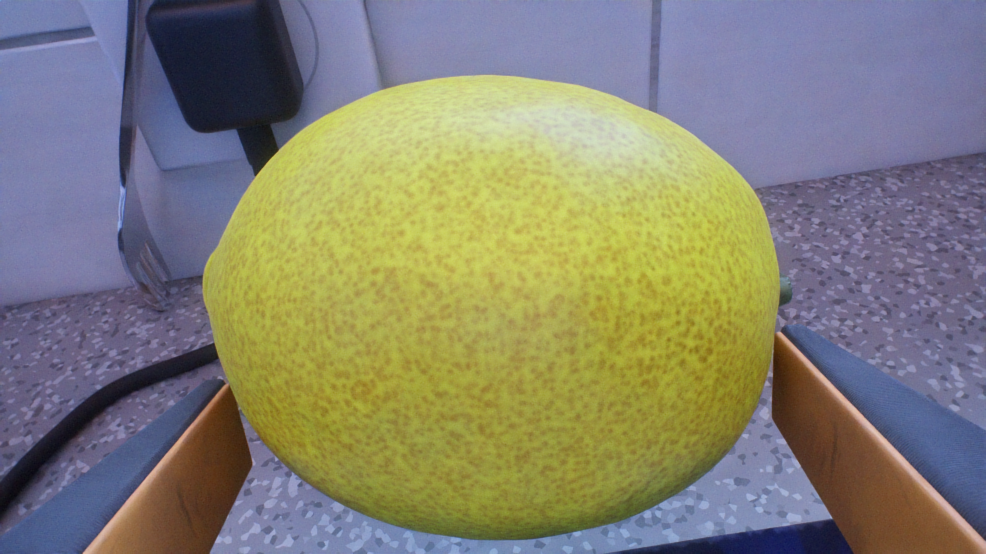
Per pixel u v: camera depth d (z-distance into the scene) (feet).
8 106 0.792
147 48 0.735
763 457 0.649
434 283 0.280
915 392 0.299
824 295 0.801
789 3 0.825
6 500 0.687
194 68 0.674
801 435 0.354
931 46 0.881
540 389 0.280
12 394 0.818
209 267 0.402
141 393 0.797
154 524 0.302
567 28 0.812
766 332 0.328
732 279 0.306
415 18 0.785
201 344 0.850
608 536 0.606
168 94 0.768
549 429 0.287
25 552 0.258
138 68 0.713
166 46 0.659
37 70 0.772
